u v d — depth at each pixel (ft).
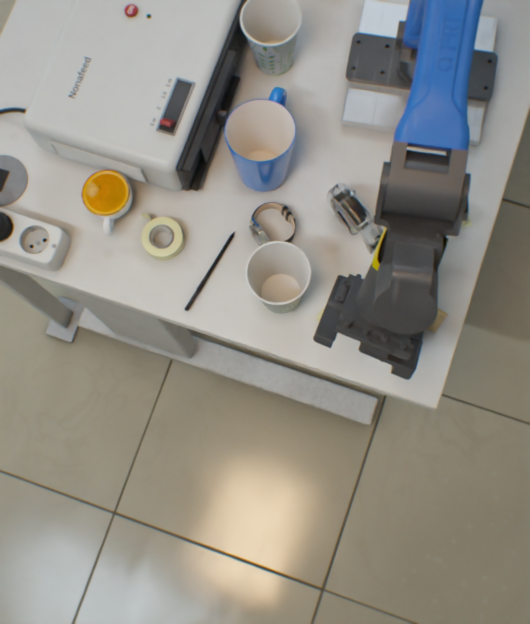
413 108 2.598
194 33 3.841
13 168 4.087
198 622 5.947
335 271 3.899
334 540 6.016
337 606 5.922
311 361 3.816
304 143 4.042
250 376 6.167
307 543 6.022
